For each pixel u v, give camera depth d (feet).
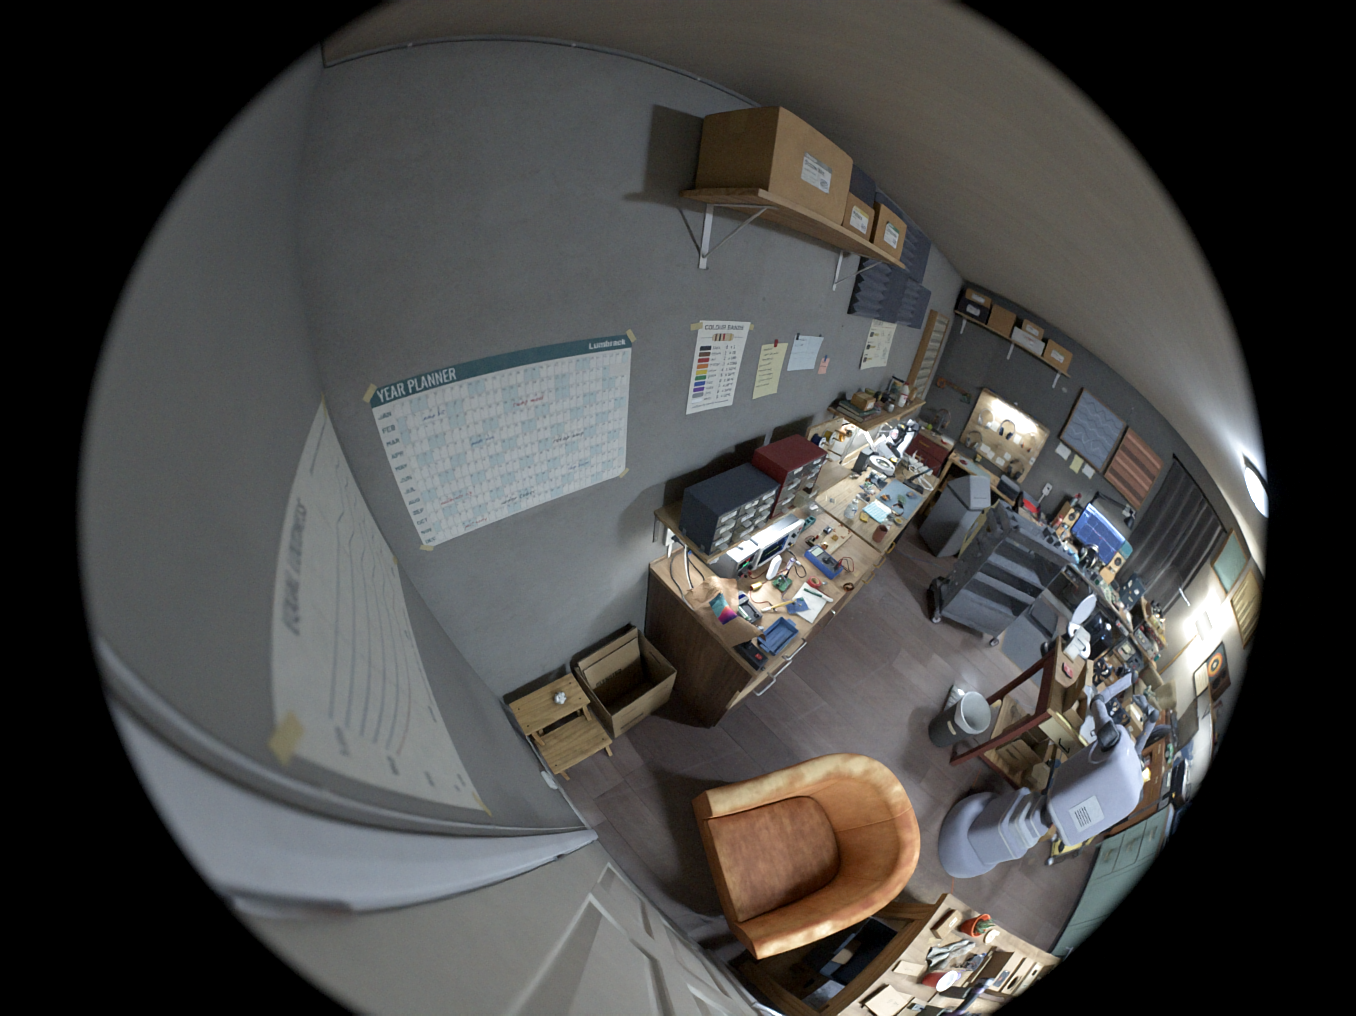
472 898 0.532
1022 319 6.381
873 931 2.130
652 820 4.270
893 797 2.728
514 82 0.837
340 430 1.591
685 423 3.670
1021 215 1.525
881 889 1.930
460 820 0.902
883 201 3.053
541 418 2.592
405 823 0.565
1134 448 4.242
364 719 0.734
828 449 5.306
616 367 2.743
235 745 0.181
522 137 1.177
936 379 9.773
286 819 0.176
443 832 0.719
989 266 4.200
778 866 2.874
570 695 4.458
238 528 0.433
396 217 1.101
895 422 9.138
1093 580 5.552
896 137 1.456
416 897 0.341
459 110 0.823
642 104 1.330
